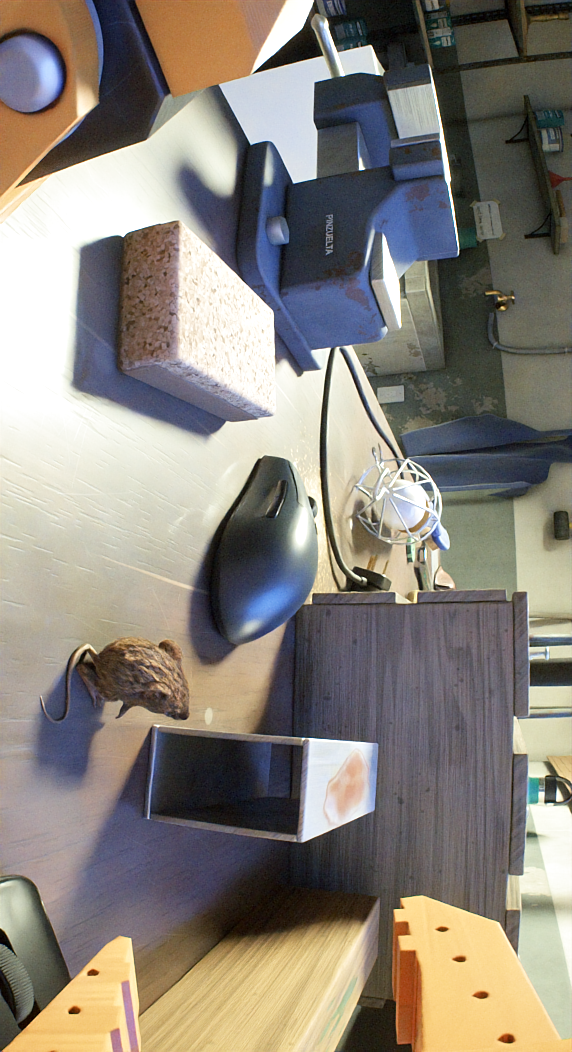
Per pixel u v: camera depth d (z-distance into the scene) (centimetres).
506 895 34.3
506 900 34.3
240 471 35.0
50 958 14.0
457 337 252.3
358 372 67.8
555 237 235.6
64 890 18.4
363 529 66.0
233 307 27.5
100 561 22.1
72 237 20.6
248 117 146.7
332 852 38.5
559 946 52.7
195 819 23.0
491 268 255.2
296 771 40.5
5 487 17.6
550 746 202.3
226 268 26.9
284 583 30.6
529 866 81.4
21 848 16.8
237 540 30.9
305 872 38.7
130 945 8.4
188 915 26.0
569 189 251.9
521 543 223.7
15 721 17.3
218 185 33.2
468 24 220.4
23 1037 5.7
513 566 222.5
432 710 38.5
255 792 33.9
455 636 39.1
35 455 18.9
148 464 25.6
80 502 21.1
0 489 17.4
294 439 44.7
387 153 44.7
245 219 35.6
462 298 256.0
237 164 36.0
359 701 40.2
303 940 28.9
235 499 34.2
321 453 51.1
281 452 41.8
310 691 41.5
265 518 31.9
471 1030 5.7
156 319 22.7
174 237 22.7
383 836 37.7
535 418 233.1
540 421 232.1
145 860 23.2
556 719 204.0
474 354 247.9
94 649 21.5
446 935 8.2
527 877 76.3
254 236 34.9
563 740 201.2
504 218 259.2
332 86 41.6
